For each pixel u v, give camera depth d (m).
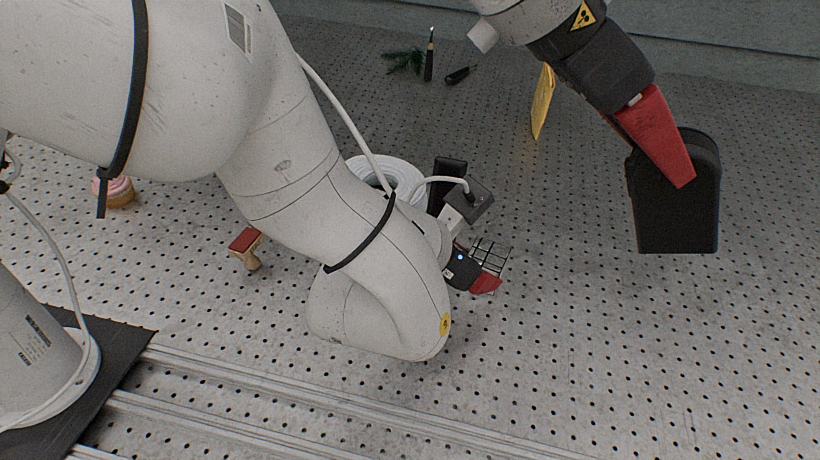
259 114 0.265
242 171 0.288
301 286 0.708
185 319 0.658
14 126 0.202
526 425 0.577
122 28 0.181
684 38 1.323
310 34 1.334
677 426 0.587
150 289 0.690
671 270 0.771
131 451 0.533
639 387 0.622
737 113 1.144
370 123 1.030
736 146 1.042
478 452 0.552
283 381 0.580
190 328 0.648
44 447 0.508
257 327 0.654
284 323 0.661
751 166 0.991
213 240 0.764
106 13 0.179
